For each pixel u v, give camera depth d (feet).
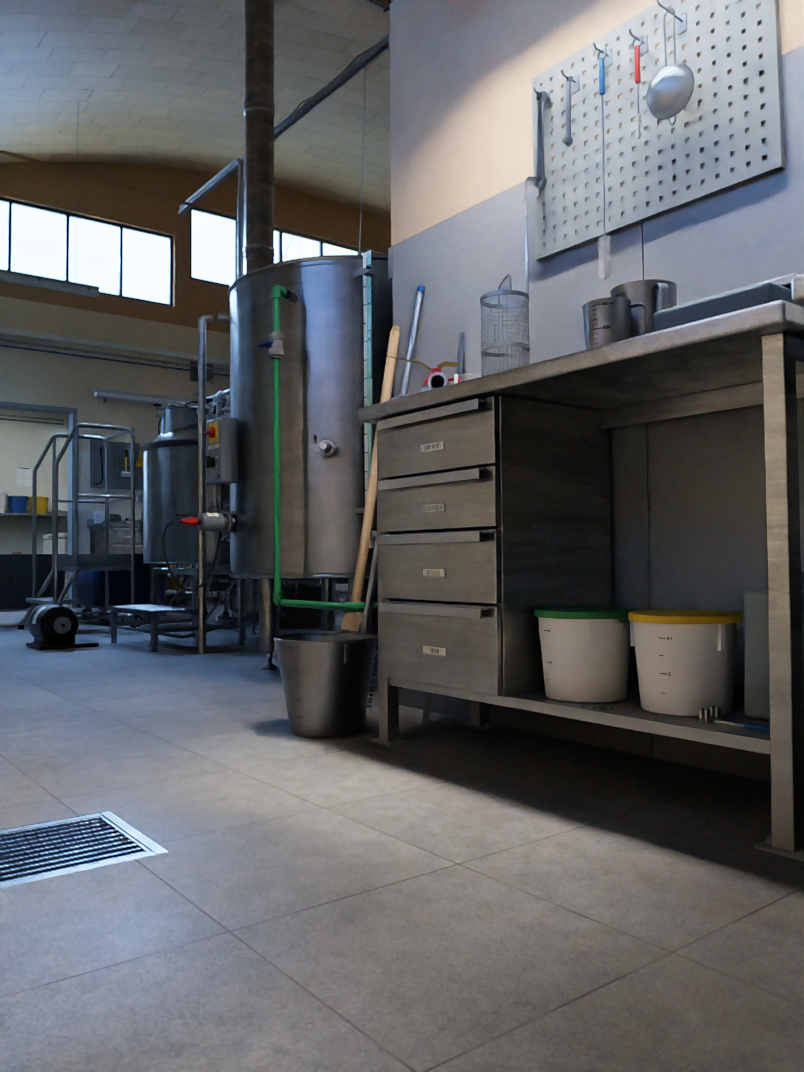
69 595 29.849
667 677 5.395
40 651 15.345
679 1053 2.705
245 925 3.716
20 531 41.453
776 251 5.977
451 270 8.782
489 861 4.487
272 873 4.341
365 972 3.280
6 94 23.776
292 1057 2.711
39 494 42.048
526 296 7.470
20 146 27.698
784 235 5.930
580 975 3.235
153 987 3.168
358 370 10.381
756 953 3.389
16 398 28.739
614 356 5.293
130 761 6.812
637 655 5.634
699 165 6.407
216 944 3.530
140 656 14.429
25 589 21.741
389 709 7.398
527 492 6.448
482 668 6.335
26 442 41.742
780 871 4.277
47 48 21.882
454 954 3.425
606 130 7.117
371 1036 2.831
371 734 7.813
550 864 4.432
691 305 5.234
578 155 7.359
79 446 29.984
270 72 18.699
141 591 23.356
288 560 10.478
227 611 25.061
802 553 5.810
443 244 8.888
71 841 4.914
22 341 28.766
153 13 21.540
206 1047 2.769
